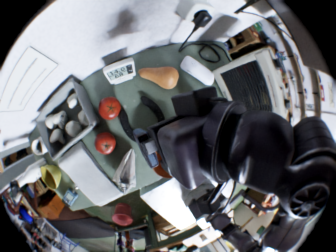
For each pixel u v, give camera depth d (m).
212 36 0.284
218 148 0.056
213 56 0.336
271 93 0.162
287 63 0.460
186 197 0.531
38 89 0.107
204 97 0.076
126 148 0.314
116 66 0.203
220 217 0.338
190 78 0.328
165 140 0.069
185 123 0.072
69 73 0.170
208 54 0.329
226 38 0.306
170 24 0.178
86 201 0.298
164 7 0.108
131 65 0.221
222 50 0.342
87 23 0.073
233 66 0.227
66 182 0.267
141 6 0.090
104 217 1.222
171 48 0.294
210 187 0.510
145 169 0.339
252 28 0.483
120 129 0.301
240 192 0.434
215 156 0.056
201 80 0.312
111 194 0.299
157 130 0.087
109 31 0.128
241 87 0.251
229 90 0.310
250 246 0.079
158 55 0.290
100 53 0.185
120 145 0.308
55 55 0.083
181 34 0.243
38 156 0.211
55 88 0.169
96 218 1.184
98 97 0.268
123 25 0.130
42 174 0.178
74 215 1.059
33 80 0.072
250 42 0.607
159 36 0.226
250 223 1.405
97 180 0.282
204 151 0.061
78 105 0.233
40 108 0.166
